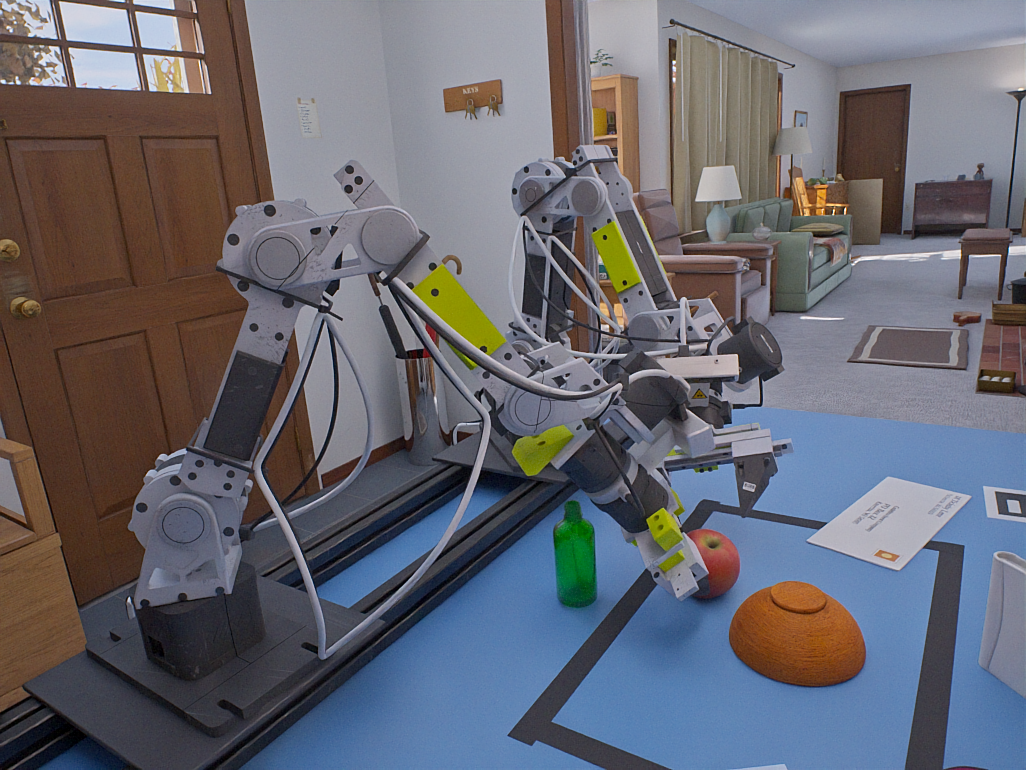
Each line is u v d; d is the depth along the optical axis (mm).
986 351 4150
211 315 2469
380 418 3208
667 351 828
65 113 2016
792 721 575
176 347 2371
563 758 558
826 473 1026
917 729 555
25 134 1937
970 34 8149
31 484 1655
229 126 2449
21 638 1666
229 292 2515
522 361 607
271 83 2569
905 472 1007
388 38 2970
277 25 2564
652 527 656
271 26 2544
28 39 1926
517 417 608
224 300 2502
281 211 536
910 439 1122
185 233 2358
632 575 806
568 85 2597
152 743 541
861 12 6513
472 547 819
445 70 2855
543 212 941
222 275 2486
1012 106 9354
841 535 849
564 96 2592
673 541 647
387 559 884
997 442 1082
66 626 1751
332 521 2655
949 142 9862
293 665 605
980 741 538
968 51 9459
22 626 1666
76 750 602
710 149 6051
